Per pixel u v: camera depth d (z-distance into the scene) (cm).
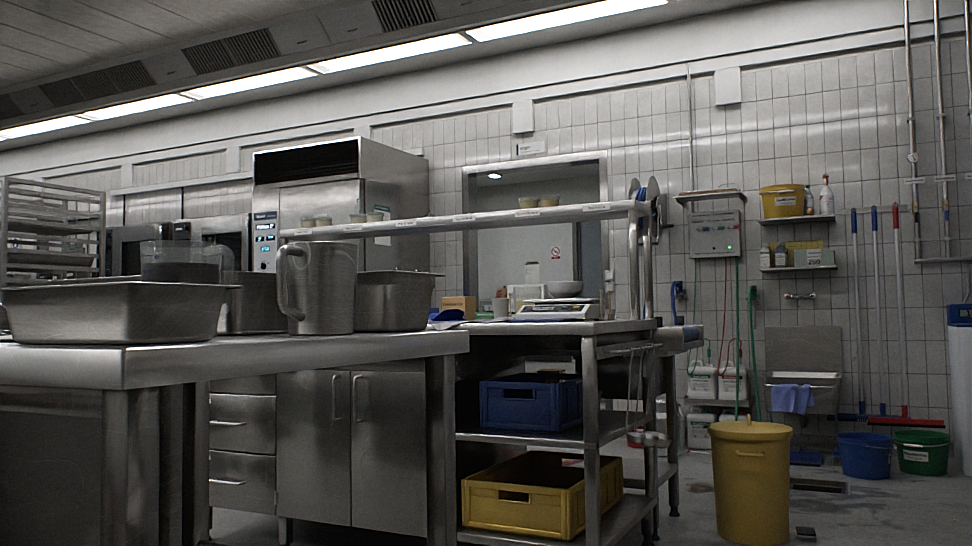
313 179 548.4
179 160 759.0
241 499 289.2
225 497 293.1
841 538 295.1
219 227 607.8
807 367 478.5
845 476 404.8
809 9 484.3
